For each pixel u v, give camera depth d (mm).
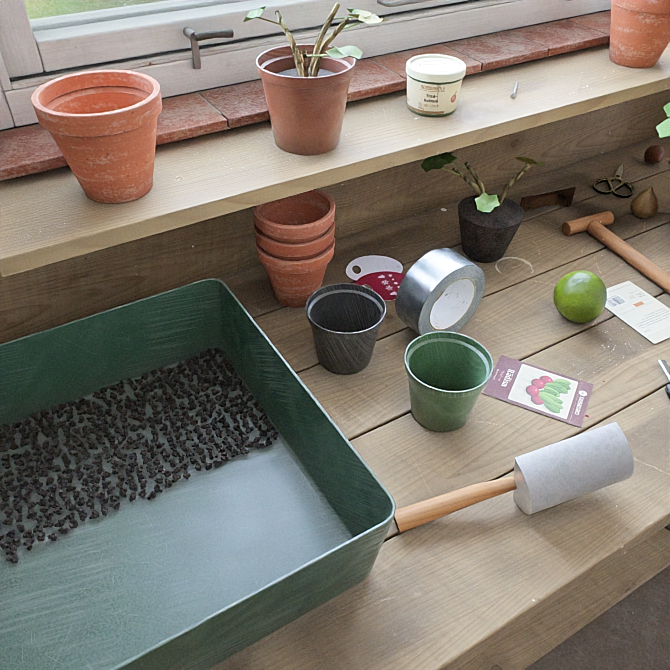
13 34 767
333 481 653
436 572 624
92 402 771
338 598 604
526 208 1109
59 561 626
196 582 611
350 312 851
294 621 588
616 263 1018
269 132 862
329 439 635
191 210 718
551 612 1206
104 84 722
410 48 1049
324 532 652
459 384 788
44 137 792
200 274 959
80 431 744
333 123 791
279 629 582
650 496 692
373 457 728
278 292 913
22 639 570
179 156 807
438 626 585
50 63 805
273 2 925
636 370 838
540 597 606
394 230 1086
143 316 774
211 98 889
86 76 712
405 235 1074
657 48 1032
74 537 645
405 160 840
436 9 1044
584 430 766
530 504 635
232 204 741
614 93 982
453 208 1141
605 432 639
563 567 629
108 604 594
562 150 1233
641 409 786
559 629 1183
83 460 717
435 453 733
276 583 500
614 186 1207
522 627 1185
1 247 652
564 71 1045
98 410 762
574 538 653
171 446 725
